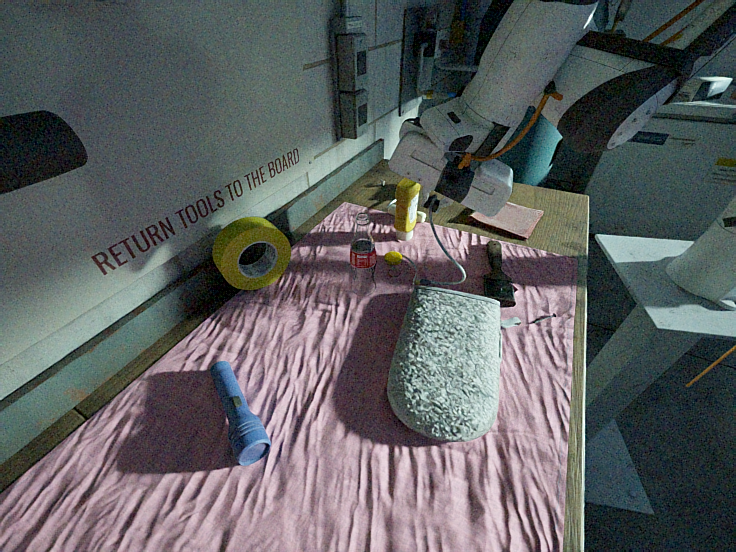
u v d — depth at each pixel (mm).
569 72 387
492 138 424
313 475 415
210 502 396
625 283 755
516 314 616
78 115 399
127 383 519
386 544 363
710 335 637
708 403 1399
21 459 438
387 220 878
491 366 502
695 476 1194
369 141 1116
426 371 493
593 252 2200
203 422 469
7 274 385
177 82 488
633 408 1384
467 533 370
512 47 355
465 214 898
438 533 370
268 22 598
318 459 430
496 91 389
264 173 701
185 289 601
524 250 768
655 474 1198
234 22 540
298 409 481
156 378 523
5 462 435
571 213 894
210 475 417
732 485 1173
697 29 343
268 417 473
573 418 468
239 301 652
